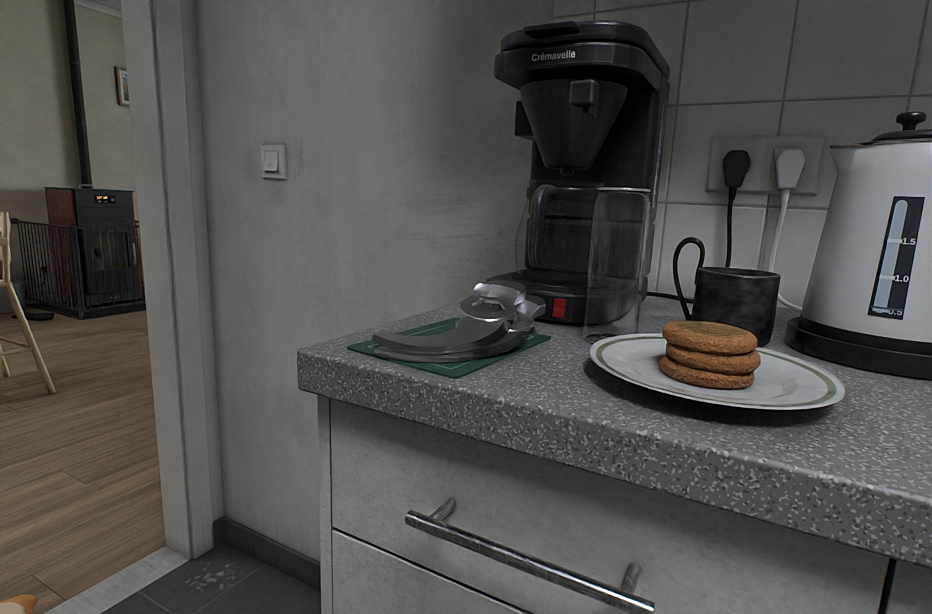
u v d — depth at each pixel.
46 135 4.639
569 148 0.652
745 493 0.323
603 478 0.393
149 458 2.132
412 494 0.486
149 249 1.421
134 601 1.397
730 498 0.328
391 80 1.111
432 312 0.680
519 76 0.655
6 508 1.766
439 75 1.055
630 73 0.616
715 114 0.826
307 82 1.221
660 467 0.346
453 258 1.105
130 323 4.193
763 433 0.353
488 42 0.995
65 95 4.724
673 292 0.897
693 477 0.337
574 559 0.415
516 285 0.591
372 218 1.191
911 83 0.710
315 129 1.231
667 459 0.343
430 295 1.147
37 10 4.471
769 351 0.495
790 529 0.315
